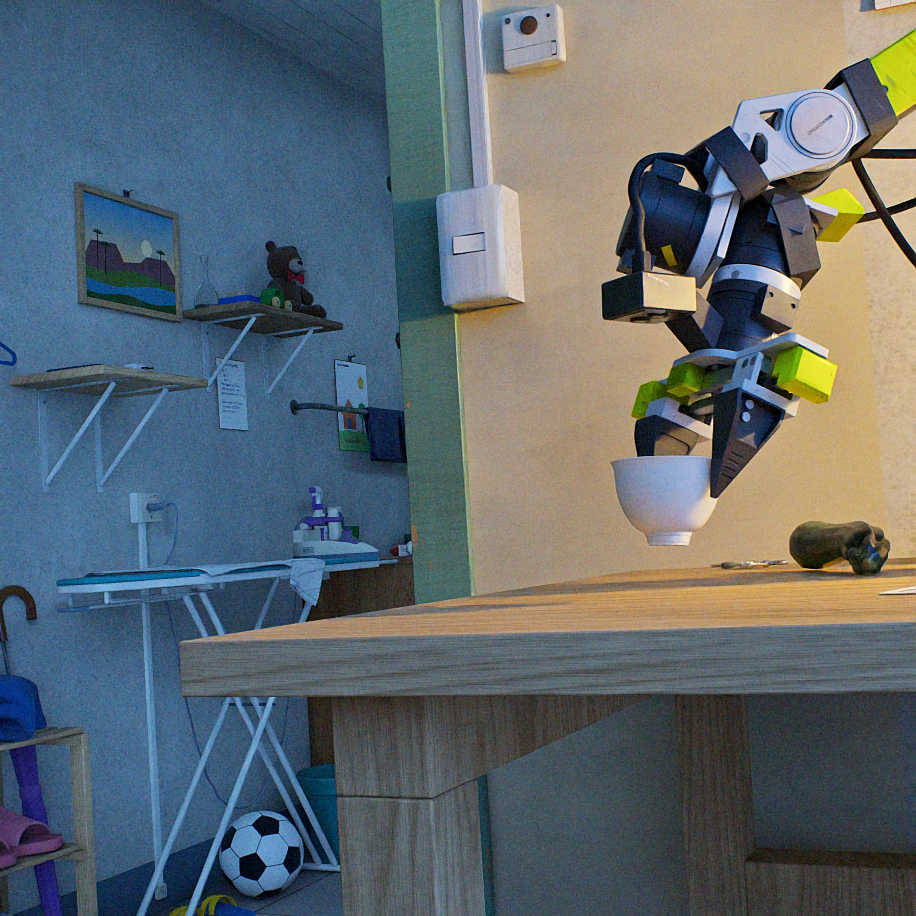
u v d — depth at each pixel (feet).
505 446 4.626
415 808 2.108
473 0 4.683
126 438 10.935
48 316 10.196
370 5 12.860
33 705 8.617
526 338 4.603
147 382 10.041
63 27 10.605
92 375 9.477
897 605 1.976
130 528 10.891
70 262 10.474
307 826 12.169
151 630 11.032
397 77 4.803
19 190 10.009
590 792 4.459
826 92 2.673
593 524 4.480
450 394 4.678
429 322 4.721
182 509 11.550
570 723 2.679
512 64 4.588
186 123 12.050
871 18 4.131
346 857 2.159
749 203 2.745
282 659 2.069
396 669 1.983
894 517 4.064
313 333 13.069
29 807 9.143
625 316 2.609
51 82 10.427
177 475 11.524
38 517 9.926
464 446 4.663
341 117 14.745
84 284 10.526
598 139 4.509
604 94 4.504
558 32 4.519
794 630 1.735
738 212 2.773
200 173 12.191
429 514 4.701
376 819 2.137
